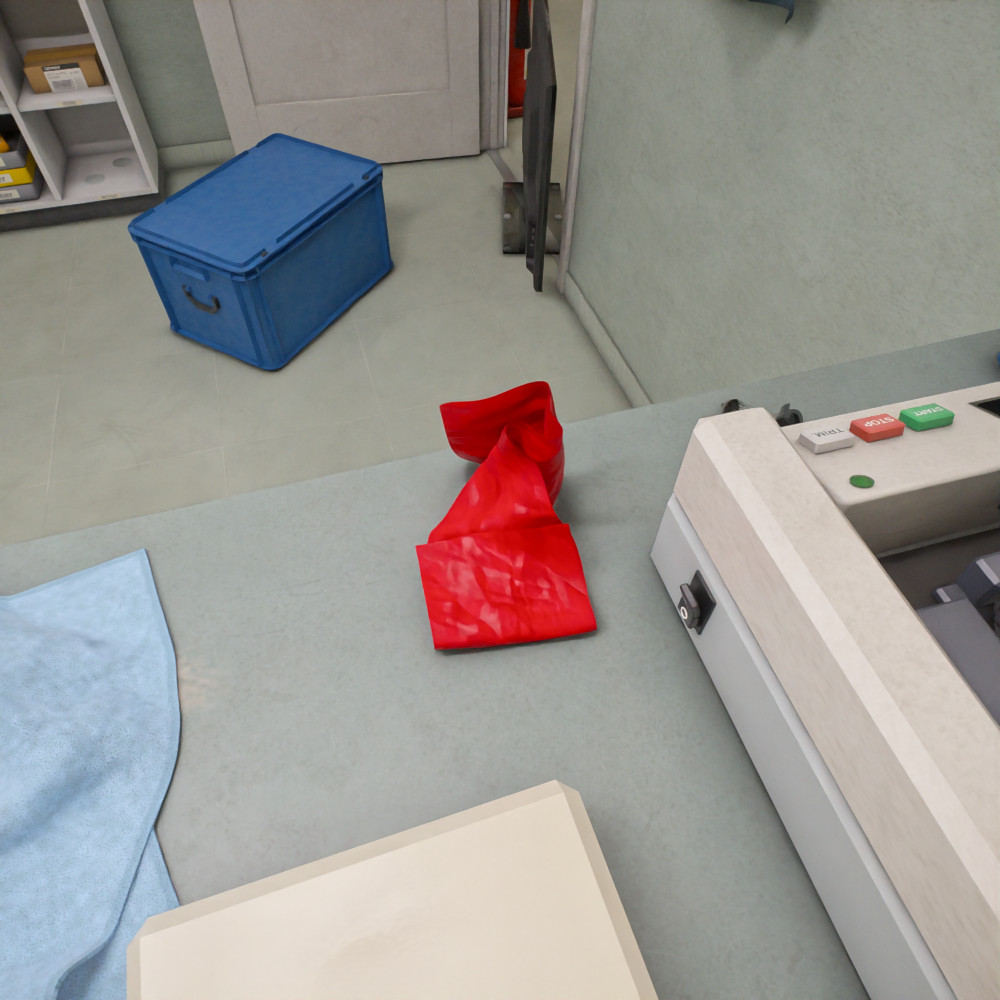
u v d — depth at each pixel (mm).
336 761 378
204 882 341
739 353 1315
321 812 362
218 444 1735
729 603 359
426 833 294
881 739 260
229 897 280
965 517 367
